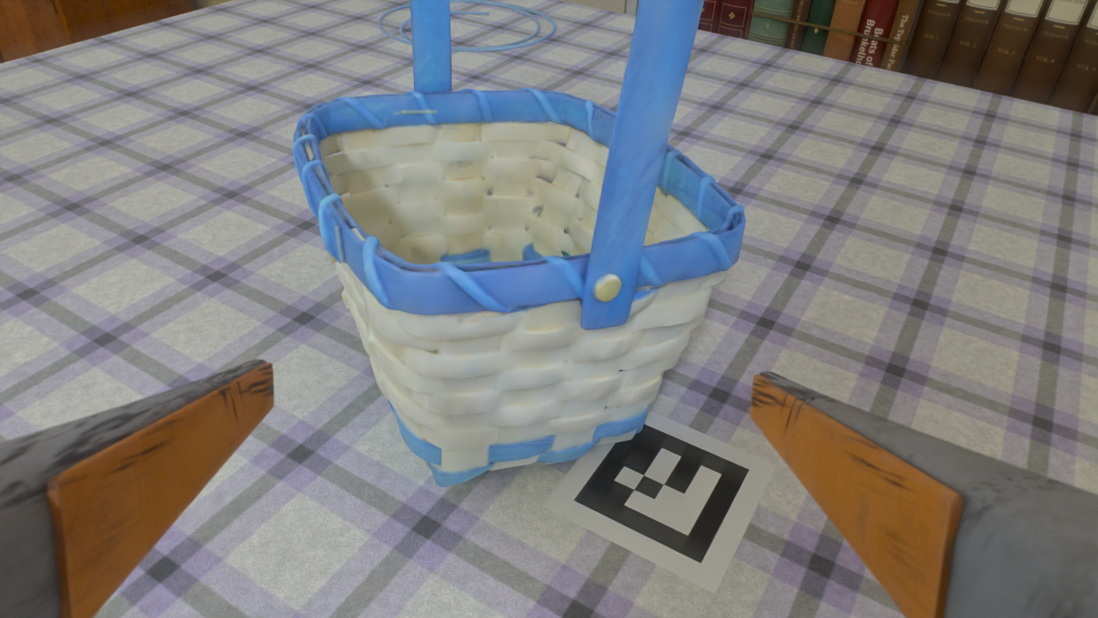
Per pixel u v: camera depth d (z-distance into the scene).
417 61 0.376
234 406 0.124
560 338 0.268
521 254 0.434
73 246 0.463
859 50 0.959
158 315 0.413
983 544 0.076
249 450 0.339
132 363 0.381
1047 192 0.575
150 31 0.791
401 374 0.274
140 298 0.424
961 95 0.735
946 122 0.678
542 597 0.287
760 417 0.143
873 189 0.567
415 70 0.378
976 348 0.418
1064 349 0.421
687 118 0.660
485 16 0.876
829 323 0.431
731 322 0.428
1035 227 0.531
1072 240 0.518
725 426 0.363
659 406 0.372
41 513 0.075
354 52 0.761
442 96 0.384
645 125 0.218
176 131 0.599
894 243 0.505
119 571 0.089
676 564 0.300
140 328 0.403
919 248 0.501
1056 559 0.067
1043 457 0.354
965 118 0.687
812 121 0.666
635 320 0.282
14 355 0.382
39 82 0.670
